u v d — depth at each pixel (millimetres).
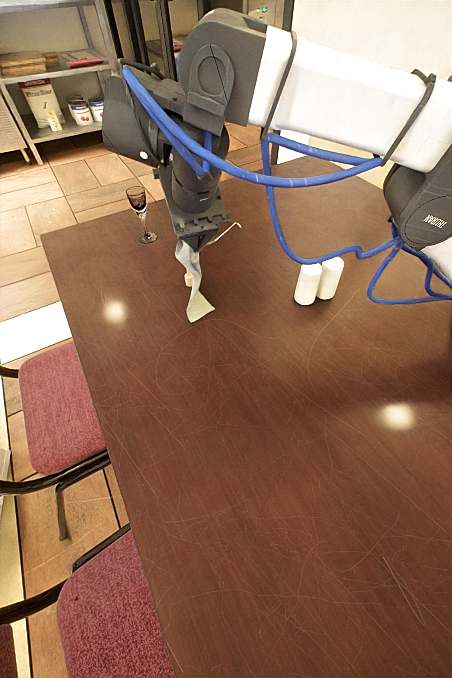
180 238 414
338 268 571
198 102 251
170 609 348
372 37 1141
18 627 900
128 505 412
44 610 919
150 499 416
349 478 425
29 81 2632
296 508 404
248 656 324
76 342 587
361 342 567
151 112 257
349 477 425
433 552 373
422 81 254
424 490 414
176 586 360
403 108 257
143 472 437
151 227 823
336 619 339
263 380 523
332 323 597
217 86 246
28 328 1602
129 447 460
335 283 601
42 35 2796
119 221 845
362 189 911
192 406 498
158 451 455
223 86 246
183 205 385
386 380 517
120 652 524
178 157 304
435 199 292
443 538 381
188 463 443
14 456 1197
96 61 2552
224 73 239
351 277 677
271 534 387
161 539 388
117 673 510
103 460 791
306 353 555
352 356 548
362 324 593
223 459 445
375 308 618
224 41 230
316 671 317
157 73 284
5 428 1268
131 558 602
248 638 332
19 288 1795
